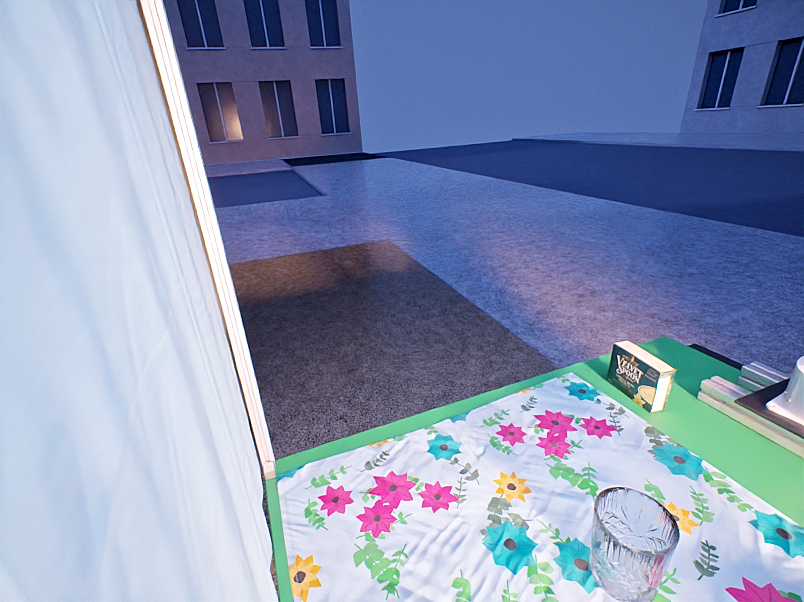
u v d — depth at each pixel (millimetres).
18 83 135
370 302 3359
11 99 129
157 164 336
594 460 658
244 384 609
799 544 522
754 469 628
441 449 697
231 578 288
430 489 625
